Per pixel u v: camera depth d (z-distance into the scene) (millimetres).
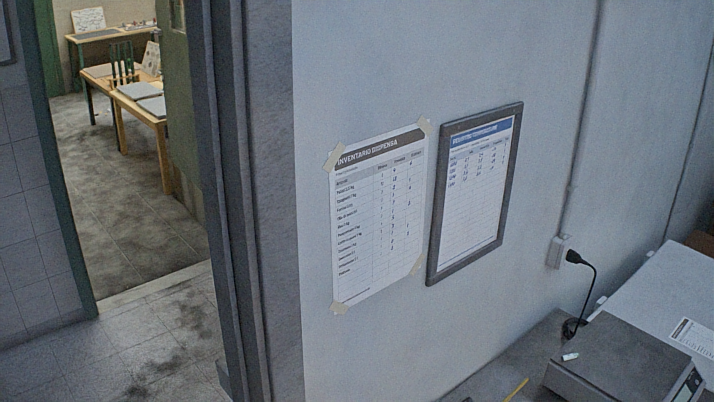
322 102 726
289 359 851
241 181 682
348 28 707
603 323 1410
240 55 614
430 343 1169
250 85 625
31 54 2152
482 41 904
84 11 6512
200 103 711
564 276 1578
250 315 791
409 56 802
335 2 677
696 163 2331
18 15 2049
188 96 3316
